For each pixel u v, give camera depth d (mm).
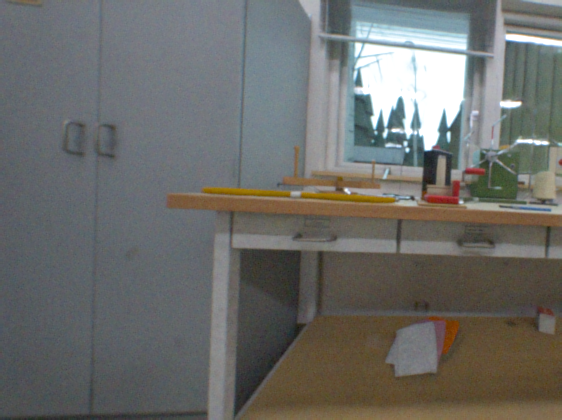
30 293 656
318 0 1131
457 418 652
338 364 822
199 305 698
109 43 655
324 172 1124
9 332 654
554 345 1000
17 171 644
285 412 640
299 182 677
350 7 1108
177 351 696
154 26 664
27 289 655
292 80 983
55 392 669
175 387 698
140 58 663
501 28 1289
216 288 546
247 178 747
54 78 645
